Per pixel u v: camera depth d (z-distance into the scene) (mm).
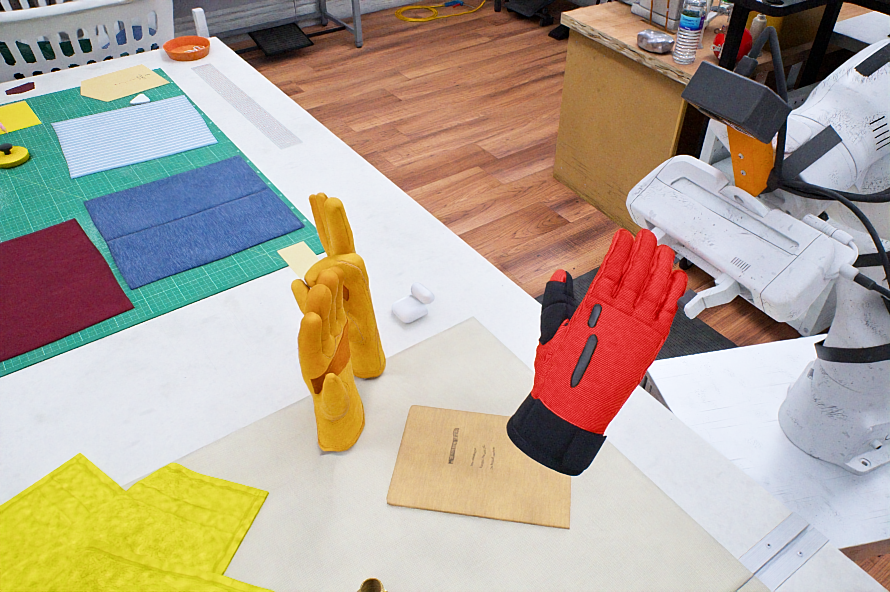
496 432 877
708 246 621
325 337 742
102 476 824
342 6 4560
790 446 1096
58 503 796
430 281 1110
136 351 987
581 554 758
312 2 4432
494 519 789
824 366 1025
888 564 1737
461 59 4111
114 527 754
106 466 840
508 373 959
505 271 2605
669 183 680
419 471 832
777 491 1033
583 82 2728
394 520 787
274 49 3977
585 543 768
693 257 658
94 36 1785
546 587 730
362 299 868
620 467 844
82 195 1284
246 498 802
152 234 1191
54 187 1304
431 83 3854
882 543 983
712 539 773
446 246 1181
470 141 3359
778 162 586
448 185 3057
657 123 2466
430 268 1135
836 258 576
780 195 650
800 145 603
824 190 569
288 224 1217
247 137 1463
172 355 981
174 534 762
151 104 1565
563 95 2861
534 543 768
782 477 1052
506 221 2852
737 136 579
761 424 1128
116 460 847
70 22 1733
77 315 1036
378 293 1087
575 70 2745
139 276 1105
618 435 882
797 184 589
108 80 1660
